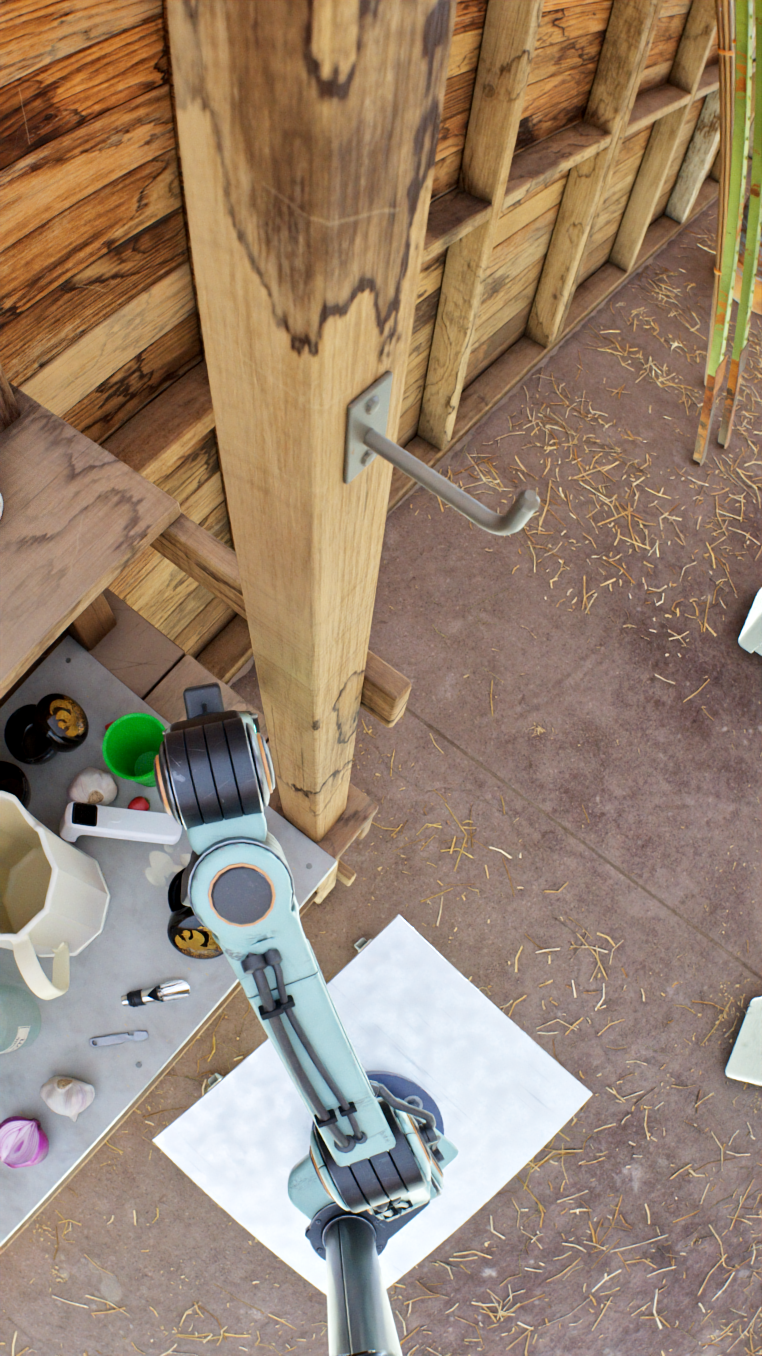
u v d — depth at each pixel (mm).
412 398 1935
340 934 1679
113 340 932
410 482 2065
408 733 1854
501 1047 987
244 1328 1311
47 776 1022
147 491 653
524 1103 958
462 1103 956
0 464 660
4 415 662
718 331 1790
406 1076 968
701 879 1754
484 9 938
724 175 1670
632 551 2074
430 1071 972
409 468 308
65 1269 1332
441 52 166
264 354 259
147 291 918
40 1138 803
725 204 1737
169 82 668
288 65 146
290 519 348
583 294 2417
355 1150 410
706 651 1976
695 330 2452
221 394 300
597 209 1795
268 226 203
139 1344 1269
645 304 2485
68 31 510
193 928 902
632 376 2330
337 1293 508
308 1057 390
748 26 1002
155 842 969
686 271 2598
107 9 518
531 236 1814
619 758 1856
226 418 313
